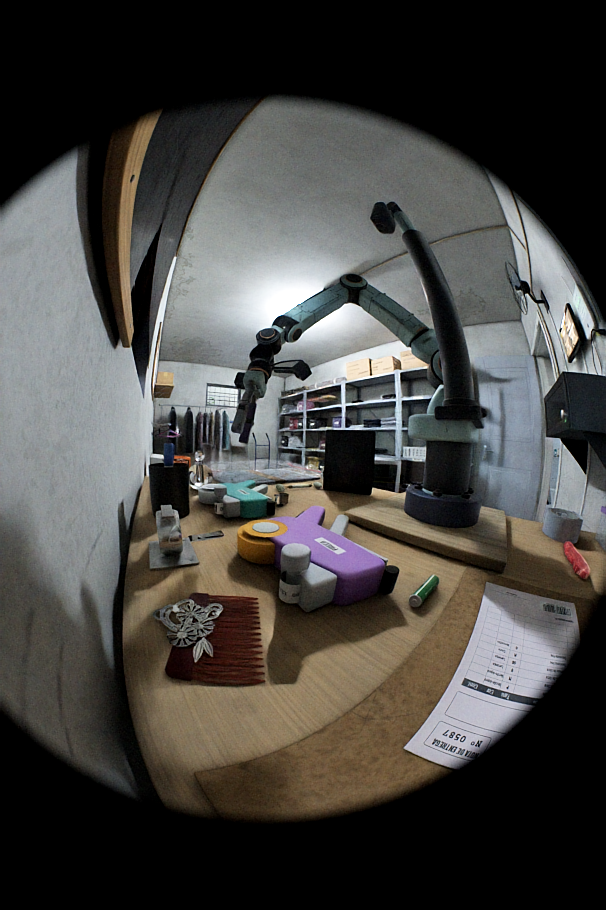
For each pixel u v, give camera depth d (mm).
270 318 2317
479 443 1578
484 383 1361
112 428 243
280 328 375
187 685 72
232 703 64
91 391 141
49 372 65
